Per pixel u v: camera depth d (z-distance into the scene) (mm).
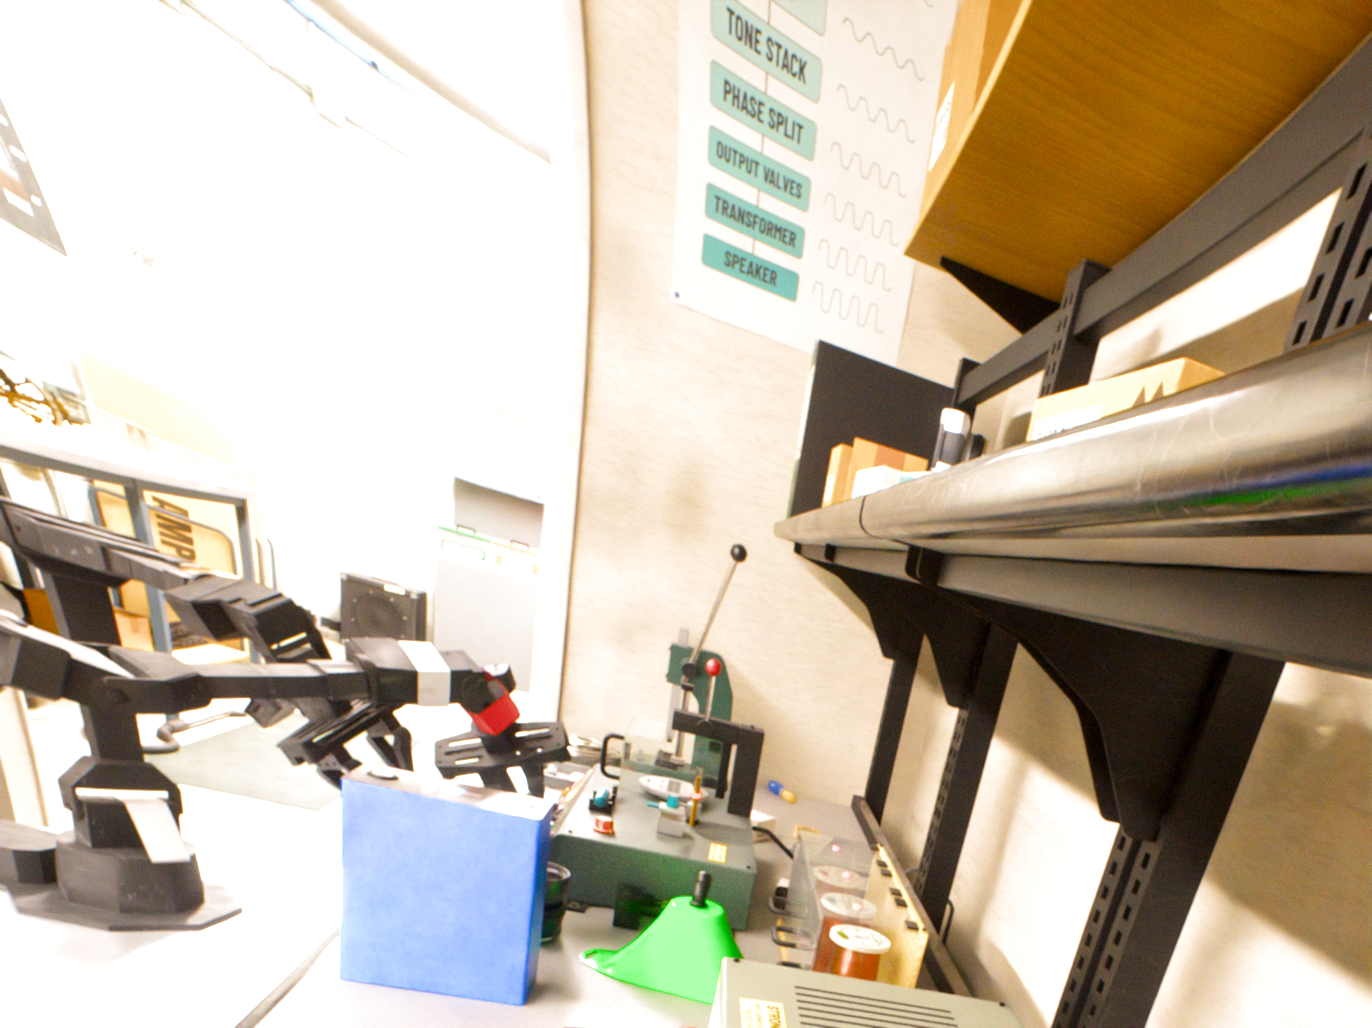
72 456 3476
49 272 4874
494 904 985
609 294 1966
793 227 1974
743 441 2105
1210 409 215
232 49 5796
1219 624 322
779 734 2374
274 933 1387
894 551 953
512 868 973
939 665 1546
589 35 1849
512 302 6212
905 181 1979
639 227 1937
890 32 1906
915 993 866
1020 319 1864
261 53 5786
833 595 2264
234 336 6085
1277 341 1089
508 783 1227
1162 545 317
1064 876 1428
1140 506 253
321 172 5937
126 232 5343
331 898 1536
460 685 1057
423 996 1004
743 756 1580
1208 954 1021
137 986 1186
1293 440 182
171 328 5560
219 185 5927
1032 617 778
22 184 4833
